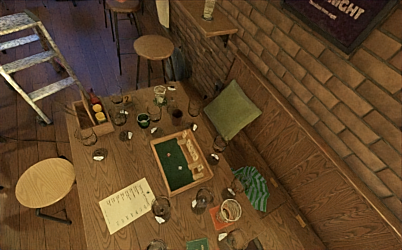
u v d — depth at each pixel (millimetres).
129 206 804
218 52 1661
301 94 1058
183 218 815
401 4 621
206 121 1518
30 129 1680
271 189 1279
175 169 925
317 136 1031
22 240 1240
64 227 1318
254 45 1255
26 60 1452
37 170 1093
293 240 1117
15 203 1348
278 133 1226
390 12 652
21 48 2224
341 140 946
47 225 1308
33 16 1399
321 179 1047
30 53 2203
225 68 1642
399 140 738
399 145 743
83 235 1311
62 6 2871
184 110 1162
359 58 768
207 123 1508
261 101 1283
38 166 1106
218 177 950
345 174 918
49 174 1092
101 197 806
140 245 734
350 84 827
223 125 1406
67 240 1280
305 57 969
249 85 1342
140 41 1472
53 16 2688
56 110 1834
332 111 934
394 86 700
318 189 1078
